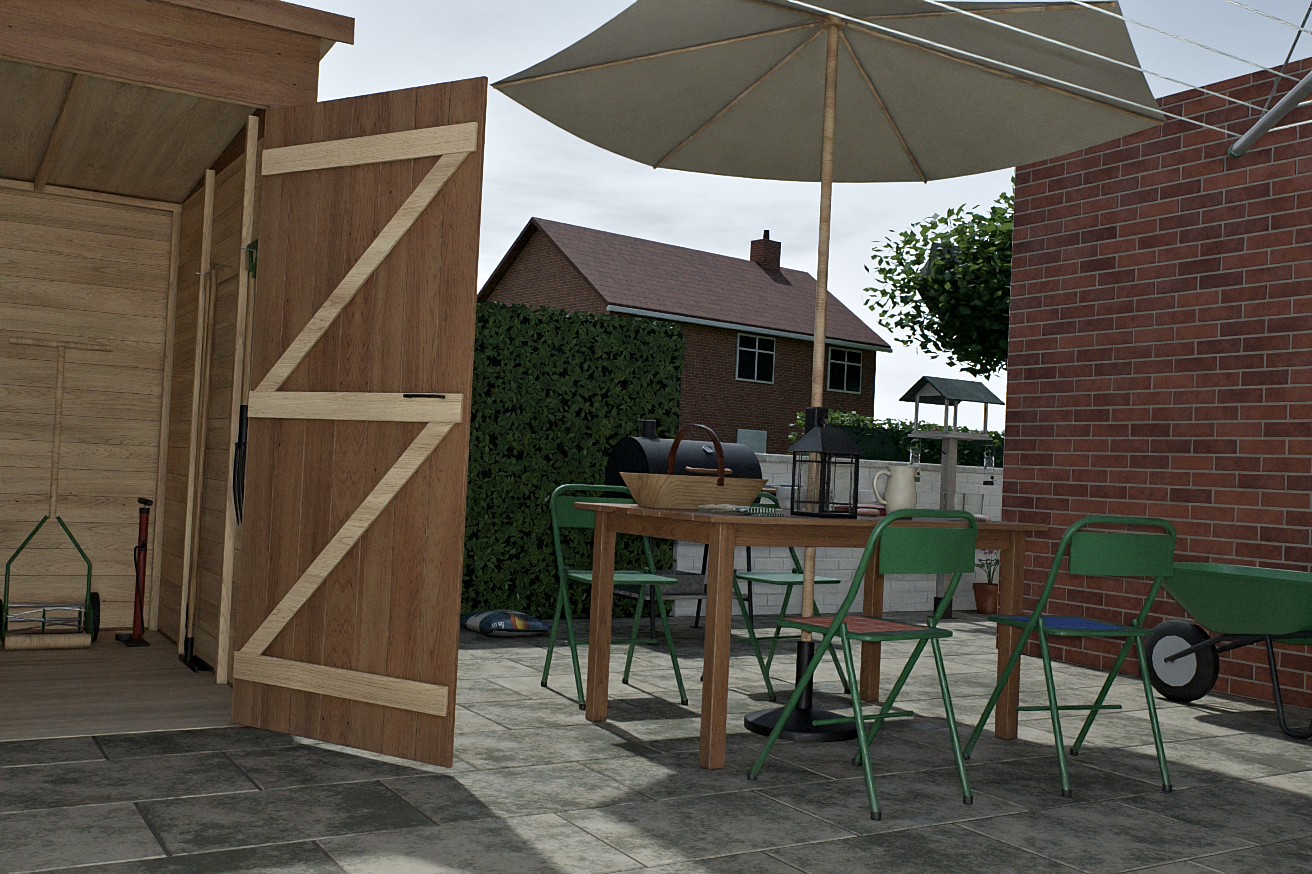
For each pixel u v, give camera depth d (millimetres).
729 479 4082
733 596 6403
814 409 4196
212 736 3679
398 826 2864
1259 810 3398
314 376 3675
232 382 4526
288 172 3759
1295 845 3068
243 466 4260
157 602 5721
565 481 6949
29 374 5473
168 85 3709
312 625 3632
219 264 4693
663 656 5716
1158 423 5779
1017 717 4214
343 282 3617
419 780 3288
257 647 3730
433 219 3466
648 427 6345
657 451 6215
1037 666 5980
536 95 4365
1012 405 6546
